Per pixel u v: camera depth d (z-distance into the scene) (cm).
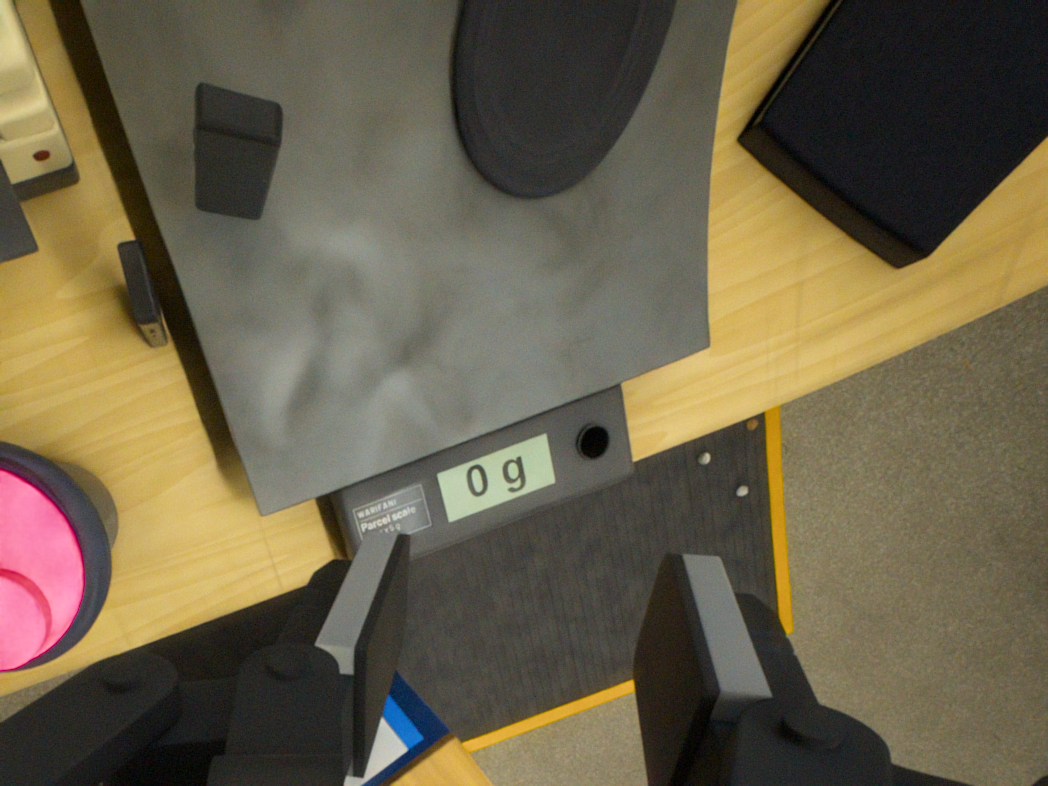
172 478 48.7
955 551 160.9
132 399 46.8
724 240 48.8
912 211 48.8
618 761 167.5
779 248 49.5
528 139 40.6
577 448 48.1
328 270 41.8
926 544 159.5
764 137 46.4
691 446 144.7
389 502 47.6
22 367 45.4
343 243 41.5
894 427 149.9
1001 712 176.1
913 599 163.6
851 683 169.0
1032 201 51.3
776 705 7.7
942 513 157.5
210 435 48.1
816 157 47.0
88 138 42.3
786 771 6.9
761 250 49.4
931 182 48.5
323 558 51.9
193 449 48.3
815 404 146.0
